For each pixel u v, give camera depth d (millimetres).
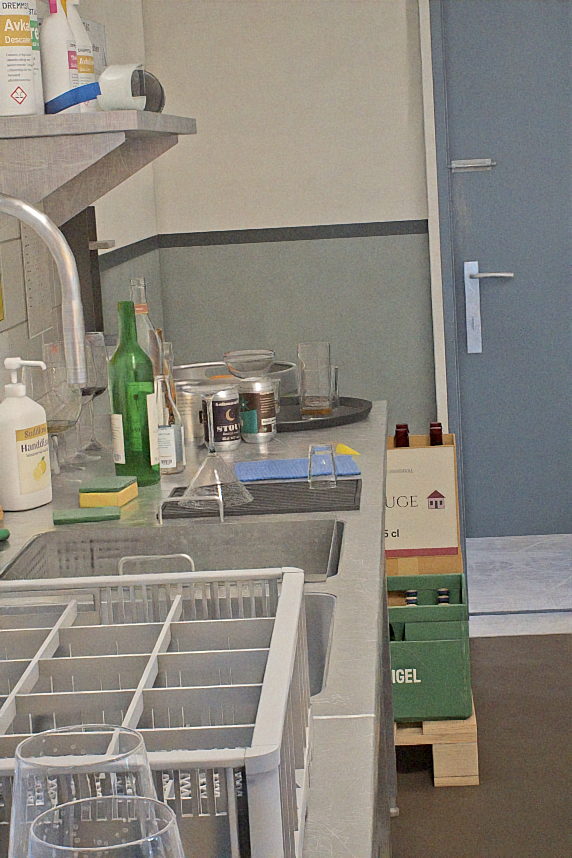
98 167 3409
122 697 1289
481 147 5199
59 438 3407
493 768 4107
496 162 5203
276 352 5118
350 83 4989
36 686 1582
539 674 4810
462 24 5148
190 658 1378
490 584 5397
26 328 3236
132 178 4655
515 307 5265
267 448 3217
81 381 2139
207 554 2580
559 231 5223
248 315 5106
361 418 3483
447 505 4256
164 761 1084
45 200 3425
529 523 5362
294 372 4654
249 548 2562
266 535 2571
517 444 5327
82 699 1290
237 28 4984
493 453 5336
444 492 4252
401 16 4953
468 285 5258
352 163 5023
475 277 5194
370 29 4963
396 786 3833
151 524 2583
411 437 4409
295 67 4991
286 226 5061
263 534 2558
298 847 1253
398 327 5087
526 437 5323
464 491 5359
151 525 2576
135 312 3063
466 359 5297
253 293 5096
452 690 3992
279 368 4818
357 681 1769
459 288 5266
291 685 1398
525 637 5178
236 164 5042
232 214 5065
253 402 3269
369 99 4993
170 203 5070
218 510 2637
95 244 3579
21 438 2744
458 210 5231
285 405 3719
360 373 5114
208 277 5096
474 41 5154
